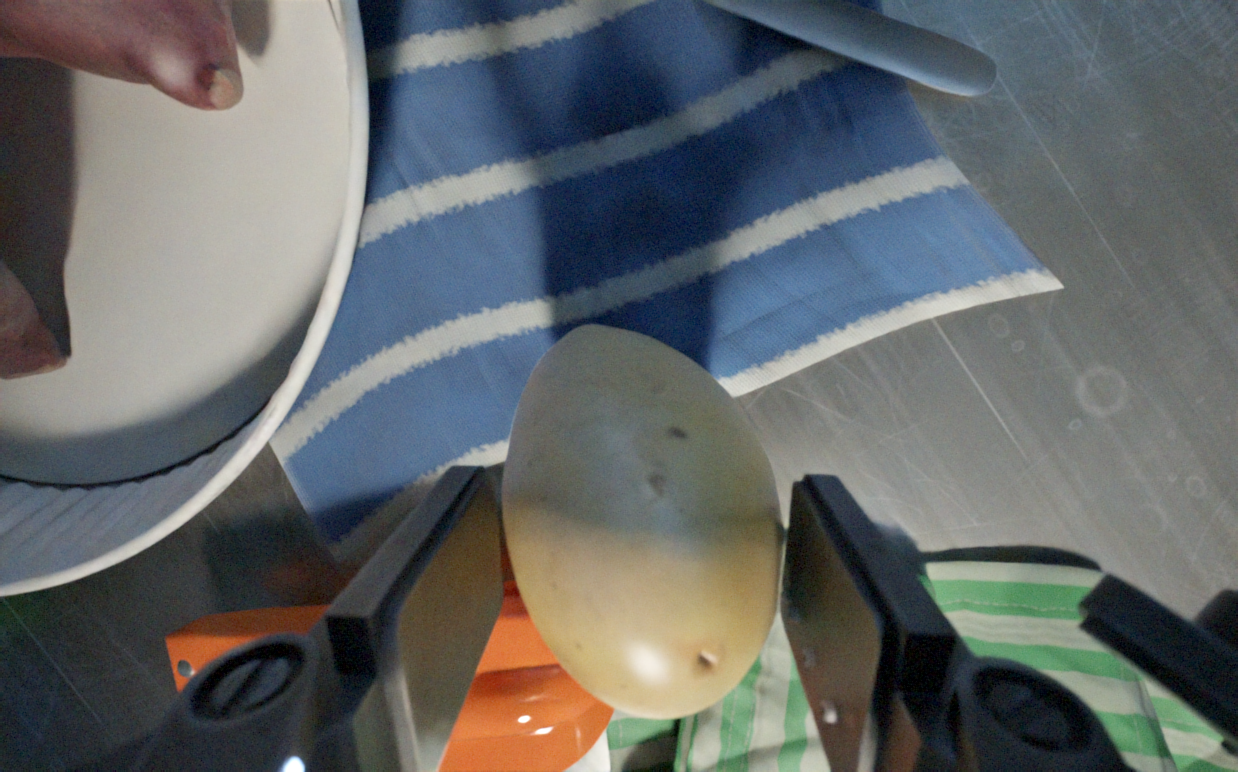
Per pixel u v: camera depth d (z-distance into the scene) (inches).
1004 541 6.94
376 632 2.26
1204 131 6.33
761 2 6.35
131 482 7.40
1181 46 6.26
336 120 6.63
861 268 6.63
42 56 5.34
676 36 6.52
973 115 6.46
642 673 2.67
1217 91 6.28
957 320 6.70
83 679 7.91
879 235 6.59
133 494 7.03
